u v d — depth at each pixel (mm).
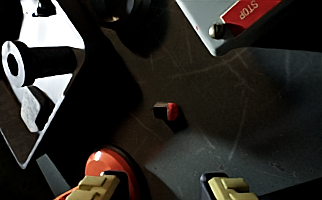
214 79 225
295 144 196
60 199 319
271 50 190
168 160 285
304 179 199
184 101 251
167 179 294
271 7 115
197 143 254
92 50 266
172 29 239
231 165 236
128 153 326
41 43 385
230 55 210
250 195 90
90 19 296
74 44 334
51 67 310
